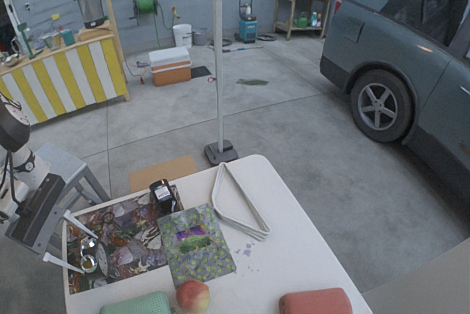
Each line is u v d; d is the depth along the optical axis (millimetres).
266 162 809
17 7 1986
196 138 1972
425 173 1747
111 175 1673
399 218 1445
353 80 2045
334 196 1587
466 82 1023
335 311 430
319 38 4110
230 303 497
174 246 591
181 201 692
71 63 1784
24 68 1559
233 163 802
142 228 623
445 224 1382
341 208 1517
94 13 1686
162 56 2378
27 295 987
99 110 2276
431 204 1516
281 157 1840
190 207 679
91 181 986
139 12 2650
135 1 2796
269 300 502
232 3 3452
